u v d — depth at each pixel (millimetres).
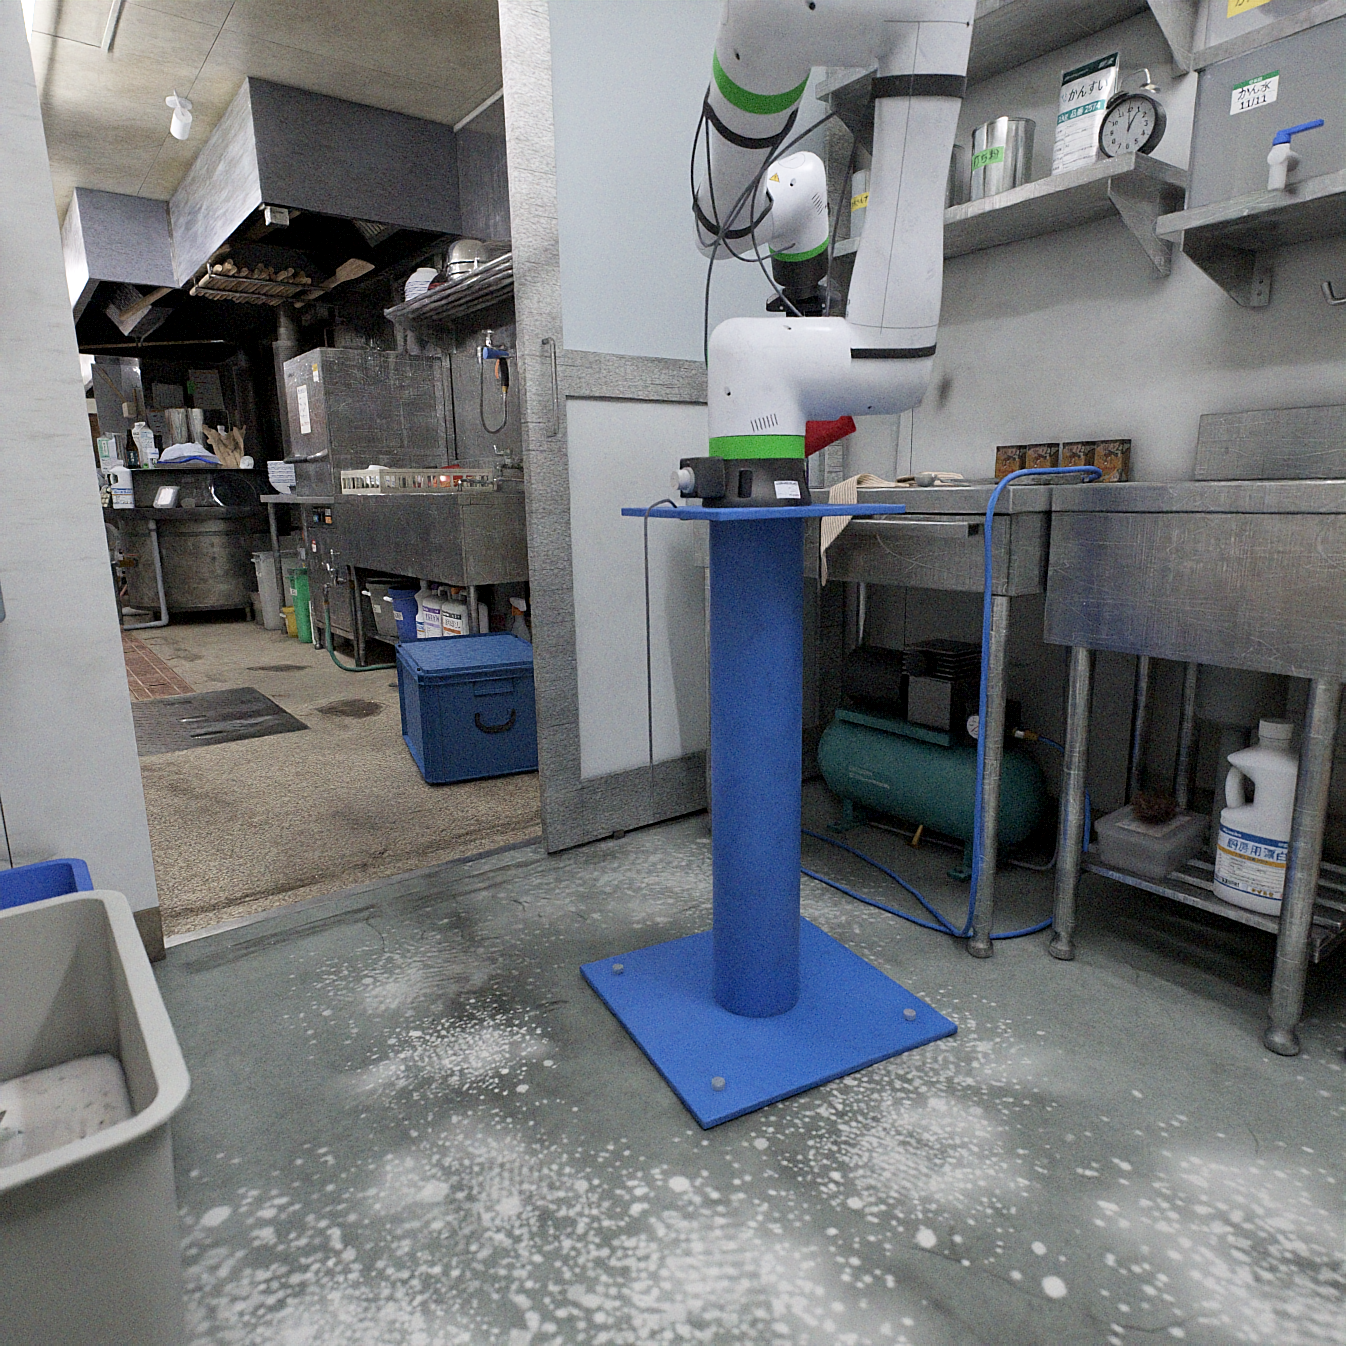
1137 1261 956
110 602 1477
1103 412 1842
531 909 1763
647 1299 917
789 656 1271
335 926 1711
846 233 2262
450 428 4328
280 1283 947
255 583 5756
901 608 2320
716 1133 1147
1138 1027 1356
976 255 2022
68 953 895
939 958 1557
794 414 1209
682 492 1250
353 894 1841
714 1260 962
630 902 1784
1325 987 1457
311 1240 999
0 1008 868
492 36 3154
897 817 2039
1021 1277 938
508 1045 1335
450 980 1514
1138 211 1609
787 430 1205
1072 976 1495
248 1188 1075
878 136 1115
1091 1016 1384
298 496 4506
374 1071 1283
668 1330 885
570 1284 937
